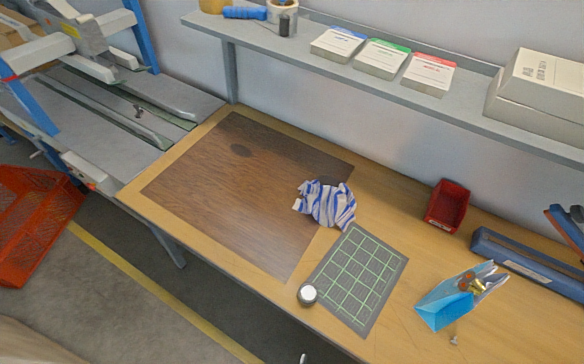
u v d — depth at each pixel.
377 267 0.881
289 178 1.086
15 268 1.434
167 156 1.122
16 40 1.302
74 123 1.213
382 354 0.737
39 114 1.077
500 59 0.719
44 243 1.568
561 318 0.820
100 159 1.096
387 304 0.816
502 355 0.751
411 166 1.092
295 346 1.383
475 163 0.944
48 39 1.026
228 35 0.804
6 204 1.721
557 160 0.576
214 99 1.367
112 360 1.306
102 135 1.177
